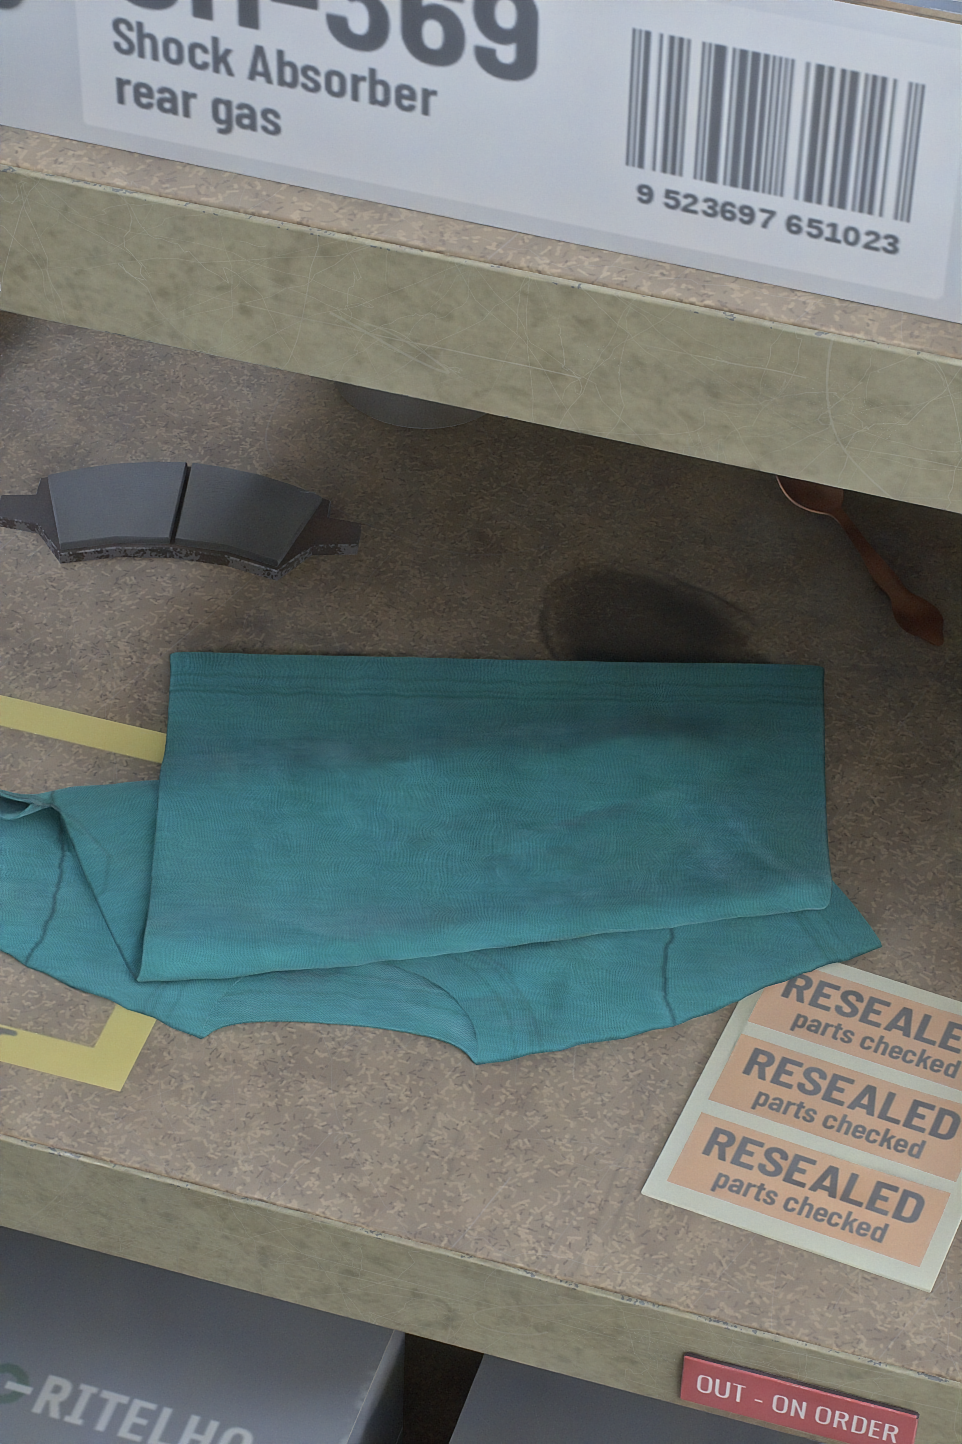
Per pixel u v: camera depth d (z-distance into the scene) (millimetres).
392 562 1406
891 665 1371
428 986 1242
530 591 1396
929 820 1311
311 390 1483
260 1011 1232
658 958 1254
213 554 1399
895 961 1260
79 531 1401
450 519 1426
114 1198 1194
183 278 935
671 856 1284
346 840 1285
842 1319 1147
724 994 1242
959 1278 1160
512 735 1326
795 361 895
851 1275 1159
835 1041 1229
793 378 898
